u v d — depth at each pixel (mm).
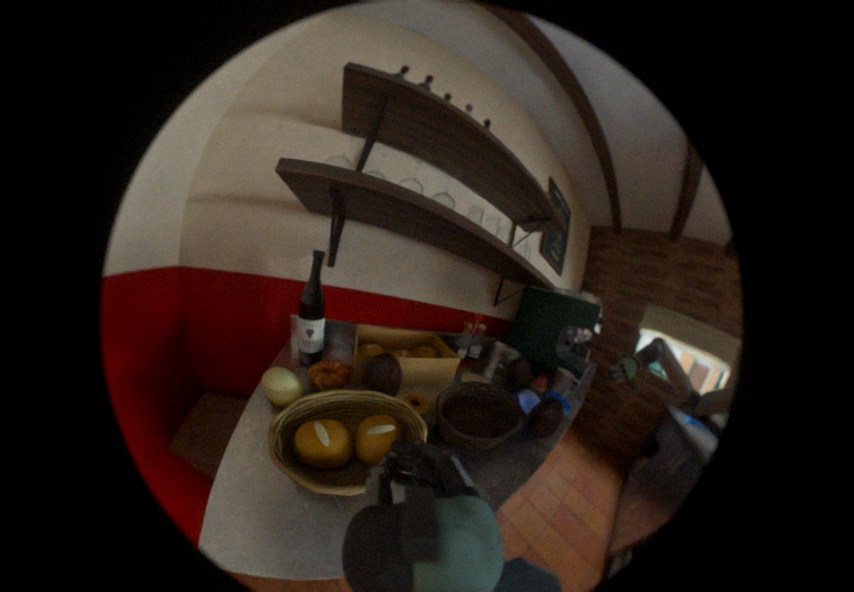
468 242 414
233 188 204
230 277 301
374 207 308
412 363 396
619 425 764
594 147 367
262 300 381
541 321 711
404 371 396
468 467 202
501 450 242
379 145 360
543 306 708
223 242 252
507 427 275
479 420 323
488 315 829
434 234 429
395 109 209
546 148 628
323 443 145
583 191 907
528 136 541
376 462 161
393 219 373
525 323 798
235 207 236
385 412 263
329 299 487
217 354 322
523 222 649
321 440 147
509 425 280
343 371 338
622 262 990
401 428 223
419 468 115
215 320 299
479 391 389
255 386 430
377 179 220
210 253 234
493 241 367
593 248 1333
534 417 274
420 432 214
